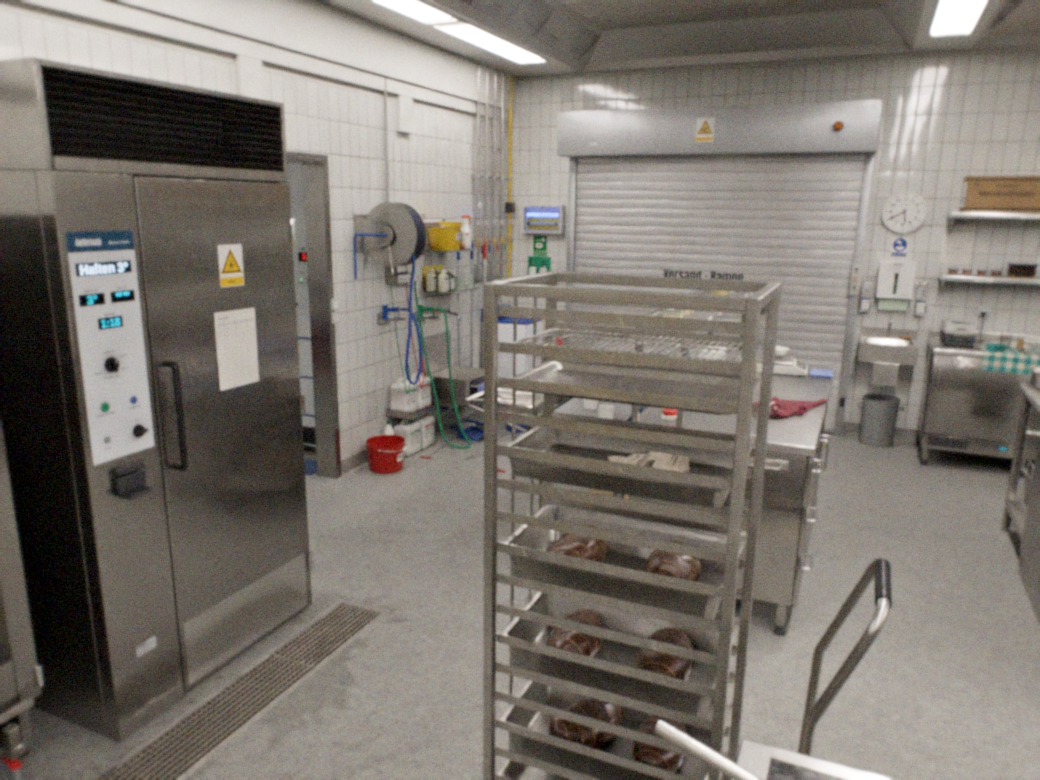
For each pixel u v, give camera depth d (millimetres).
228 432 3031
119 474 2570
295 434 3400
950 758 2699
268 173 3079
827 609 3700
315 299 5122
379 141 5416
